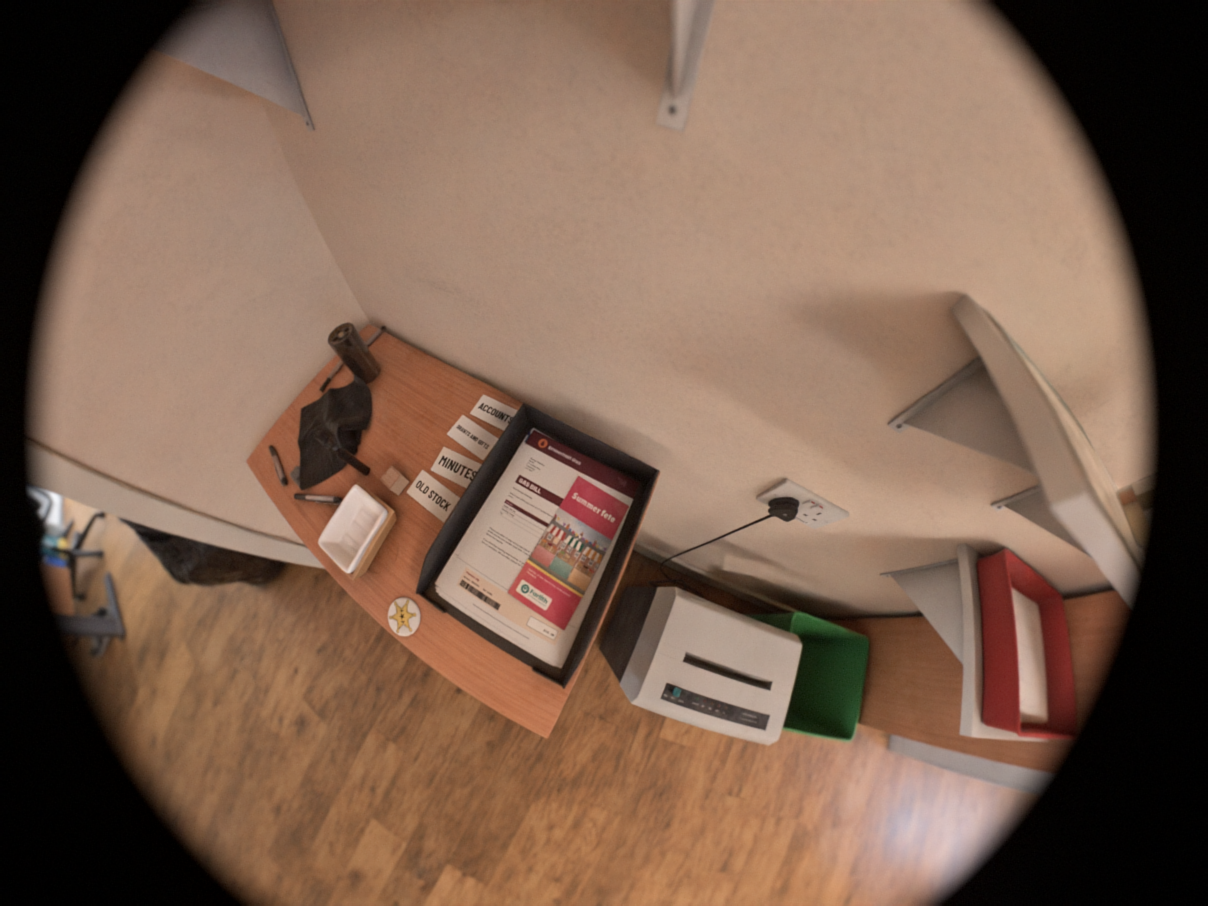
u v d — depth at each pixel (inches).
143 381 7.61
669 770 27.44
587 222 9.49
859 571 18.89
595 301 12.33
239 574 25.07
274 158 10.45
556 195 9.04
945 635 9.86
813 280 7.25
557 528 16.72
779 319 8.88
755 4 2.82
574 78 5.63
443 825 20.34
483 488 17.45
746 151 5.59
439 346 22.53
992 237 3.18
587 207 9.00
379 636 32.32
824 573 22.24
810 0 2.28
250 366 15.36
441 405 20.51
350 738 23.87
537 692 12.53
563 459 18.97
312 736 22.28
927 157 3.21
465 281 14.86
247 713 20.29
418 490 17.20
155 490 9.26
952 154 2.78
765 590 34.34
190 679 18.60
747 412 13.01
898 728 13.82
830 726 20.07
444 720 28.32
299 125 8.79
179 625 21.95
